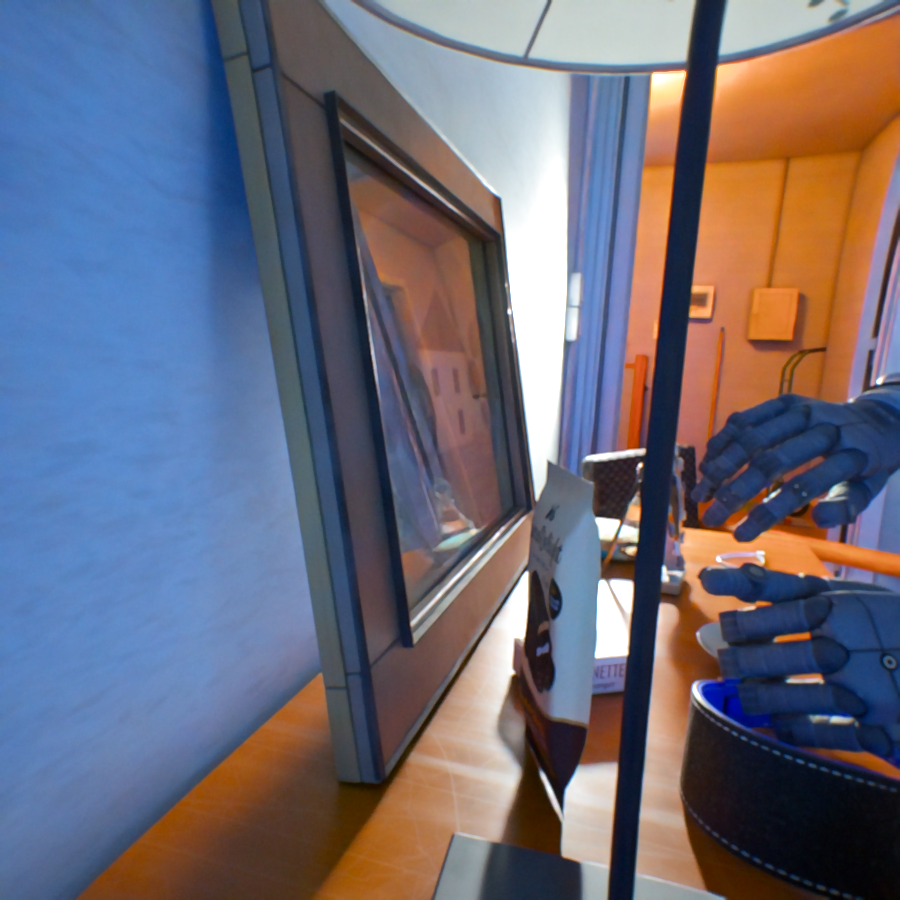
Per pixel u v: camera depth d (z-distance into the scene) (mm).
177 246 324
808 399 474
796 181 5058
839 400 4635
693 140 182
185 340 335
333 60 389
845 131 4564
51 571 272
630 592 699
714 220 5252
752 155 5003
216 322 357
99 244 280
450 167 607
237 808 345
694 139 182
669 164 5268
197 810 343
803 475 417
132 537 313
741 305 5278
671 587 695
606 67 310
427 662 442
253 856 314
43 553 268
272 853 316
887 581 2384
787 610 357
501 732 425
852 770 303
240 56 326
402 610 402
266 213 334
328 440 341
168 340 323
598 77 2338
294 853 317
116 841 325
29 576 263
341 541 347
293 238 331
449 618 492
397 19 275
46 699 277
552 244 1348
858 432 437
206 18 333
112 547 302
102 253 282
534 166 1107
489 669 510
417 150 521
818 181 5019
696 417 5492
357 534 361
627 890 216
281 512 437
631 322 5540
